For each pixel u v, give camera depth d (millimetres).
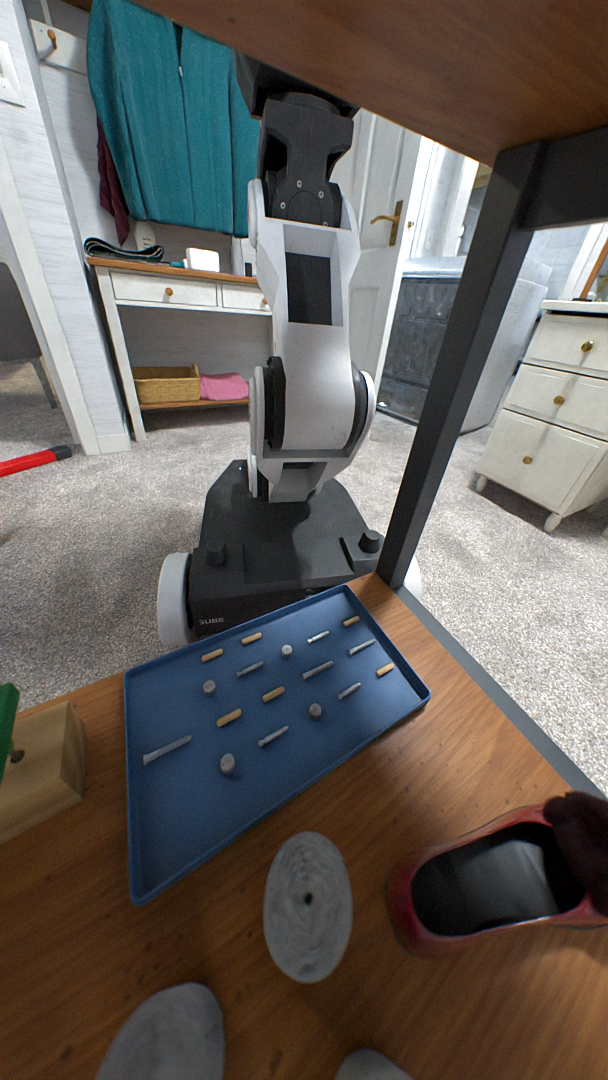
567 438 1048
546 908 270
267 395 428
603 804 285
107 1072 159
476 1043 223
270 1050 215
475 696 427
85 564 865
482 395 1942
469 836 287
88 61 1106
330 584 650
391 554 561
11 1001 222
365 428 482
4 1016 217
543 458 1124
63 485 1182
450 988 240
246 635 472
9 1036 211
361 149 1430
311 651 459
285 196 467
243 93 481
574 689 684
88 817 300
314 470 663
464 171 2026
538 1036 227
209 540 748
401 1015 230
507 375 2044
